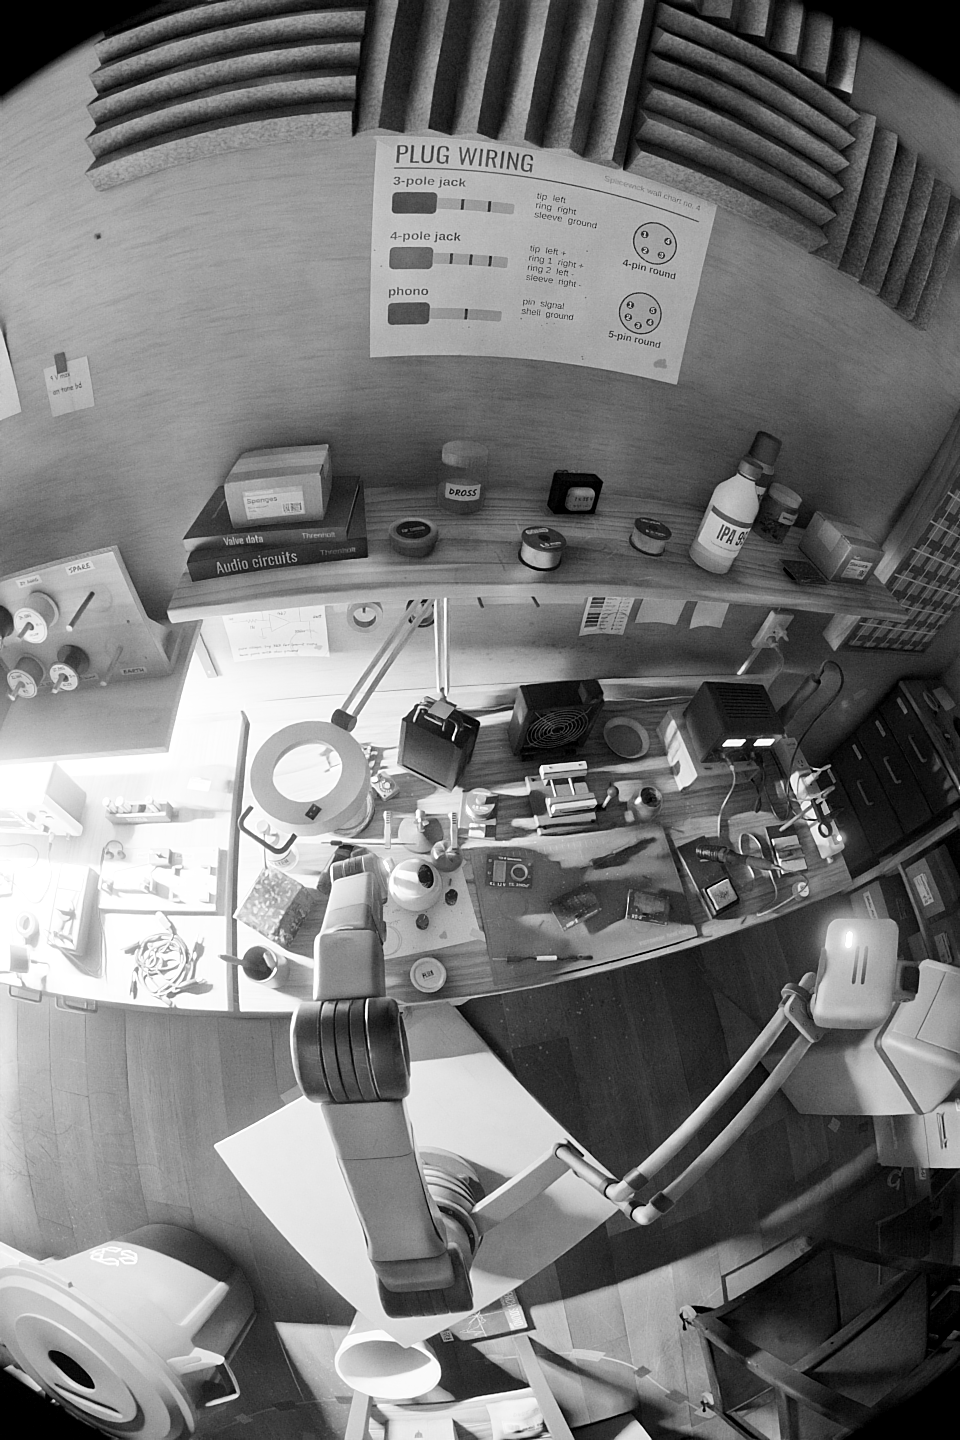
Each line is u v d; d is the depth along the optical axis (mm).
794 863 903
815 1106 1062
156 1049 1122
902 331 398
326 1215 504
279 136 187
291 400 494
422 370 498
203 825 831
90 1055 1034
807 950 1557
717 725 870
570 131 215
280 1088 1145
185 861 772
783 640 1087
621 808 959
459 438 591
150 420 450
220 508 497
